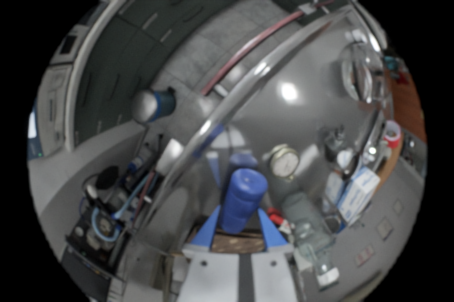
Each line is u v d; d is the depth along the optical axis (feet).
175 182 0.617
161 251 1.418
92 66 0.515
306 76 0.387
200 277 0.167
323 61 0.332
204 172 0.602
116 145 2.069
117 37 0.534
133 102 2.031
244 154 0.562
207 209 0.743
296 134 0.519
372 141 0.476
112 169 1.388
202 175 0.611
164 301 0.652
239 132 0.513
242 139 0.528
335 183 0.716
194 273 0.177
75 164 0.830
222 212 0.604
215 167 0.590
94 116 1.239
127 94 1.966
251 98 0.446
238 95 0.412
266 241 0.336
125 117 2.508
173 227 0.887
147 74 2.134
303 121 0.489
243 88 0.400
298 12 0.219
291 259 1.418
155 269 1.569
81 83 0.495
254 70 0.366
